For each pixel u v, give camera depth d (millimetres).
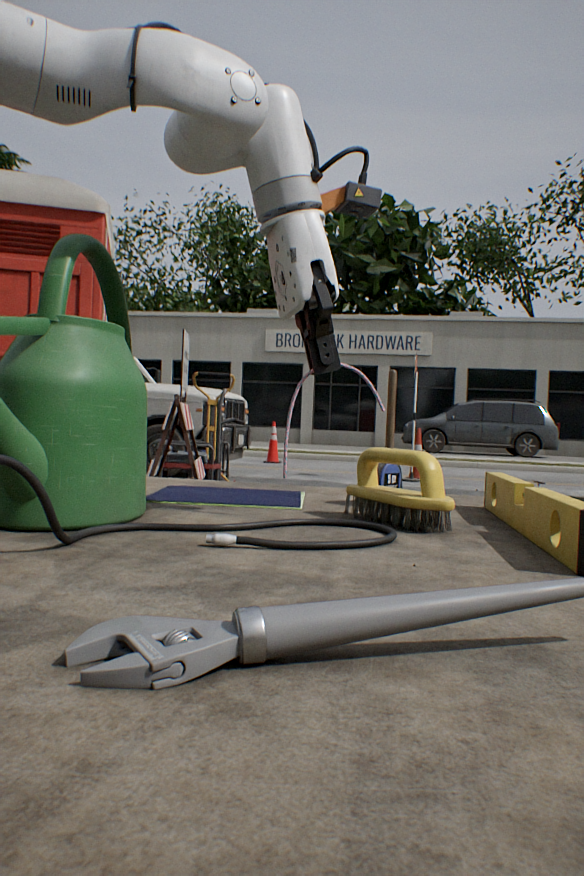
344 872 166
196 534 640
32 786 198
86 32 626
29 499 608
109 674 270
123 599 403
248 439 11298
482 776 215
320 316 728
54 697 260
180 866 165
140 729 237
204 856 170
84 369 634
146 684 271
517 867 171
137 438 701
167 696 266
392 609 314
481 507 968
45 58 599
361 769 216
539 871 169
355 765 218
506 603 329
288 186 723
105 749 221
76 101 625
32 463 589
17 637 327
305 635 302
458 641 350
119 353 688
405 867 169
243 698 267
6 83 601
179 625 308
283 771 212
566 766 223
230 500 904
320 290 719
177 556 534
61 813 185
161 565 500
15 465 486
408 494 735
